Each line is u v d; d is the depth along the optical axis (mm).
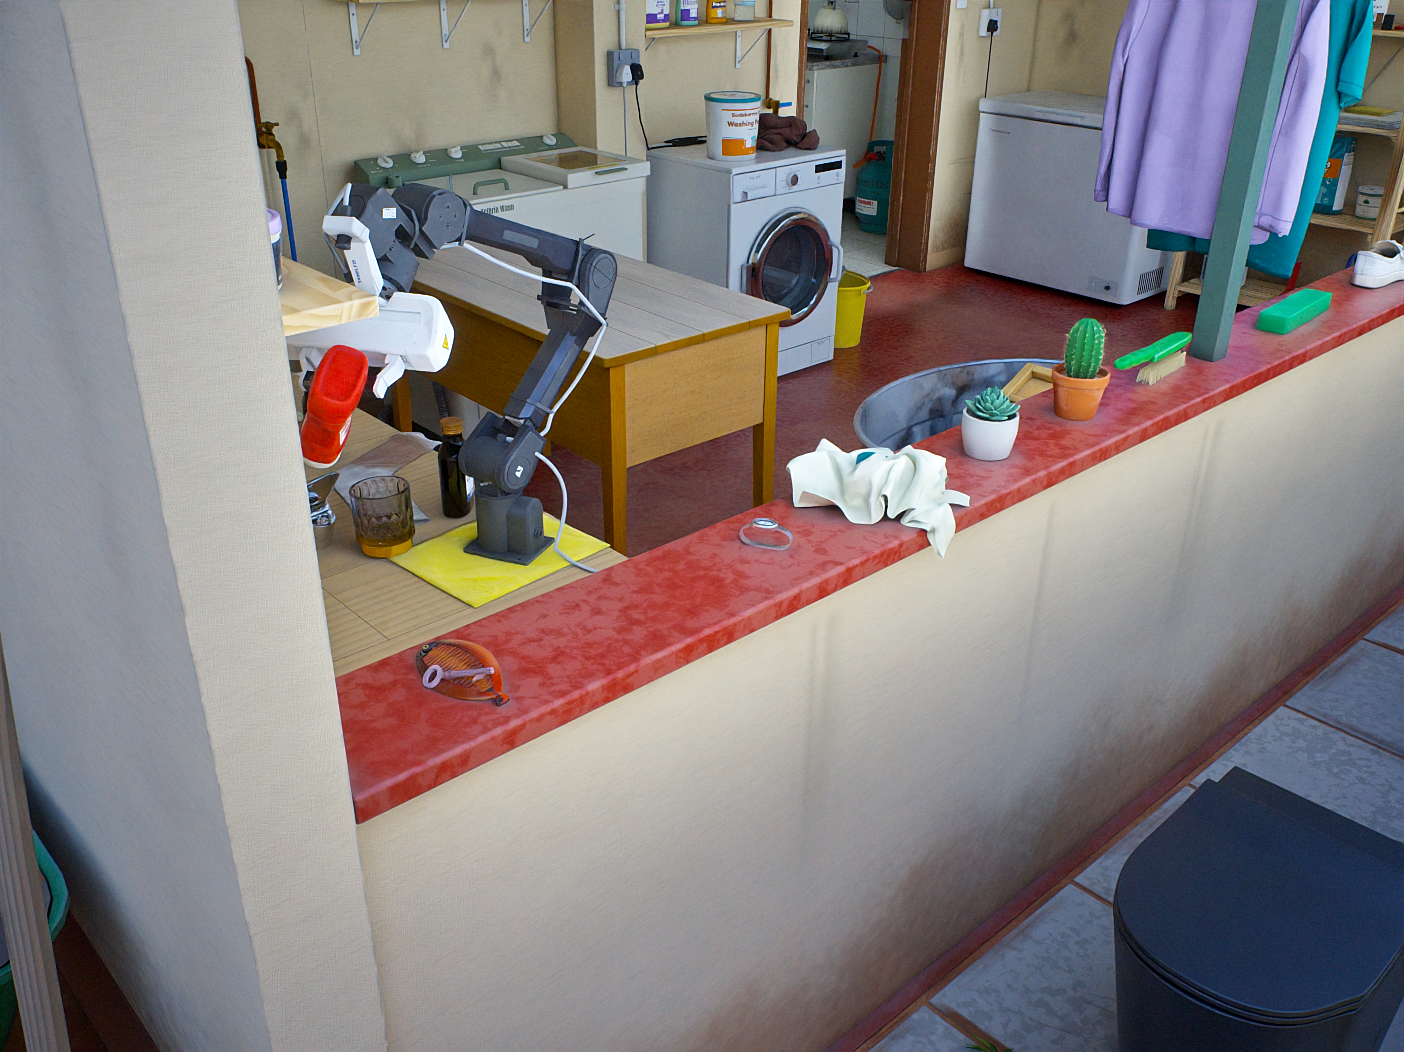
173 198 872
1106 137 3102
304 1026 1222
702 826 1614
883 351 5268
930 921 2176
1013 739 2152
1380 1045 2038
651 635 1428
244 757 1069
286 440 994
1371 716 2938
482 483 1666
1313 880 1801
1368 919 1734
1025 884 2408
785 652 1607
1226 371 2245
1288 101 2773
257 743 1073
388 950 1307
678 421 3107
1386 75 5227
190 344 915
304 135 3968
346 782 1154
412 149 4237
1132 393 2141
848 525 1682
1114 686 2372
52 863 1588
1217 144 2928
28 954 1101
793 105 5371
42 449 1169
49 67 834
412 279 1434
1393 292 2708
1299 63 2731
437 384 3981
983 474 1835
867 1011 2129
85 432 1040
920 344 5354
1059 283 5965
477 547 1706
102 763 1402
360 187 1385
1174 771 2746
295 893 1158
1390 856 1887
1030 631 2056
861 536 1654
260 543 1010
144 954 1566
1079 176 5722
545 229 4018
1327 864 1827
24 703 1669
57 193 903
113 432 979
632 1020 1657
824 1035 2051
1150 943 1690
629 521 3819
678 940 1666
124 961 1694
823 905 1900
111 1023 1935
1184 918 1732
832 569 1572
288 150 3950
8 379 1186
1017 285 6183
